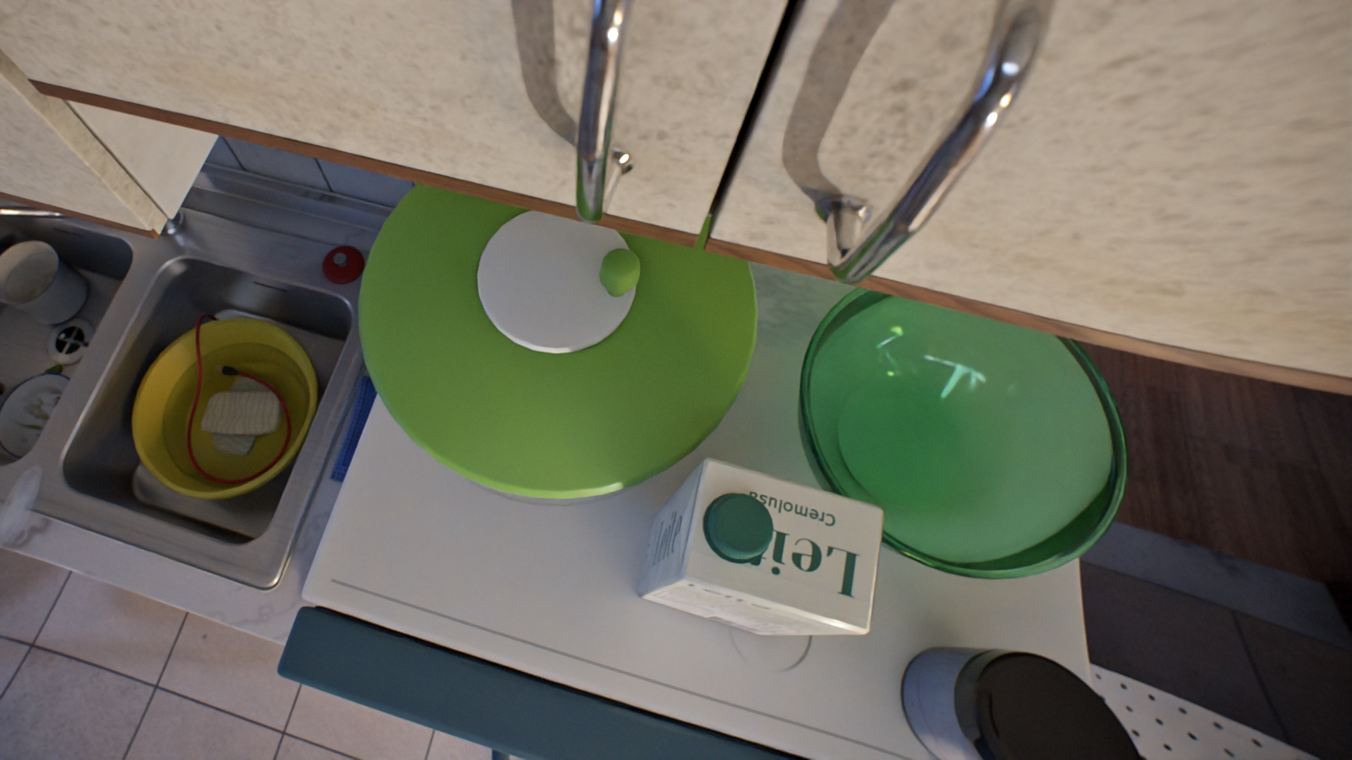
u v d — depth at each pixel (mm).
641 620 528
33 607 1799
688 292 465
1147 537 1818
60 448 1043
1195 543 1816
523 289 452
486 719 505
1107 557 1799
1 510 1011
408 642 527
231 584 966
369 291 480
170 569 975
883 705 502
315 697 1707
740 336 461
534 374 440
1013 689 420
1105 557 1799
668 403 440
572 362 441
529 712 506
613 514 558
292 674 518
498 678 515
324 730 1679
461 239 480
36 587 1818
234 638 1763
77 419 1060
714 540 356
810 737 495
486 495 566
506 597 536
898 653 515
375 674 517
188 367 1204
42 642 1766
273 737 1674
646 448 432
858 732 495
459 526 557
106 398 1102
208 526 1158
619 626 527
